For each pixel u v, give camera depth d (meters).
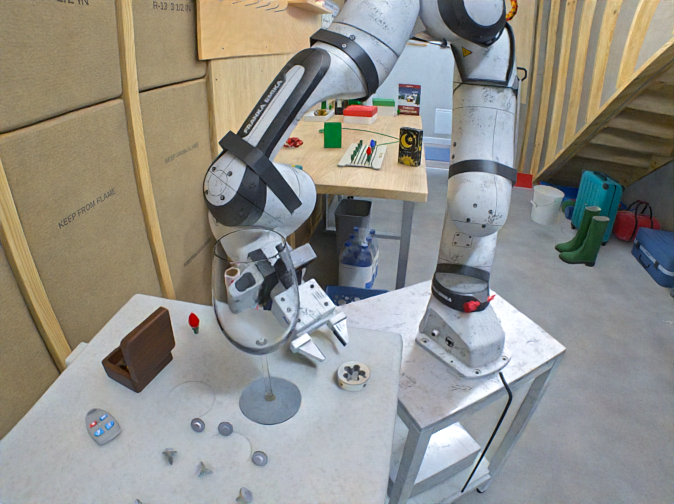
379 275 2.325
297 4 1.630
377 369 0.536
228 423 0.433
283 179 0.491
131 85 0.764
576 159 3.299
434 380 0.719
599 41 2.178
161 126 0.932
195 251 1.205
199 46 0.980
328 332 0.606
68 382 0.482
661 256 2.150
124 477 0.365
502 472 1.176
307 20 1.930
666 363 1.541
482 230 0.590
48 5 0.506
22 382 0.552
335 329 0.546
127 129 0.800
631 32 1.811
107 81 0.695
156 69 0.850
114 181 0.785
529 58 3.380
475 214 0.575
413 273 2.343
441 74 4.865
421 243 2.681
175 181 1.042
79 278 0.706
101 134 0.715
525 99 3.608
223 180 0.462
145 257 0.940
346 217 2.335
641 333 1.756
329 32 0.467
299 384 0.512
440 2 0.437
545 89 3.475
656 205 2.819
